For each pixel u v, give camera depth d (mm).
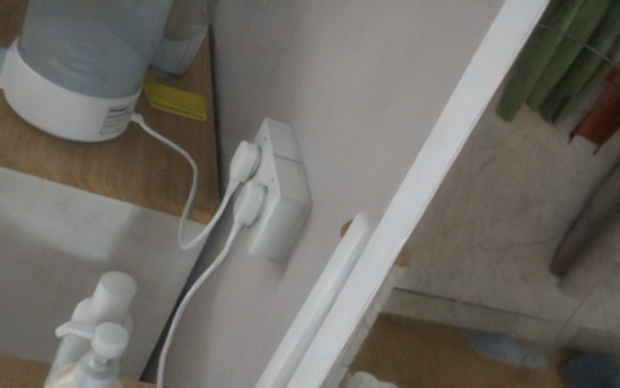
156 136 1129
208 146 1202
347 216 717
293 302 778
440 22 656
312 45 966
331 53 891
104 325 574
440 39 646
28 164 973
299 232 819
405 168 637
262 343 825
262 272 892
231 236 860
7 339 1135
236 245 1019
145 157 1098
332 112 832
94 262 1079
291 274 805
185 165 1128
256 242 820
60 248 1057
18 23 1246
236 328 920
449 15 644
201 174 1128
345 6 893
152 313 1147
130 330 695
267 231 813
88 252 1068
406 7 731
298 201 800
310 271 760
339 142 788
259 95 1131
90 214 1033
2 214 1013
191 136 1203
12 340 1138
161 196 1039
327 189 781
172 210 1043
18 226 1027
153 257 1089
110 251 1072
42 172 982
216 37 1574
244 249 981
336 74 855
